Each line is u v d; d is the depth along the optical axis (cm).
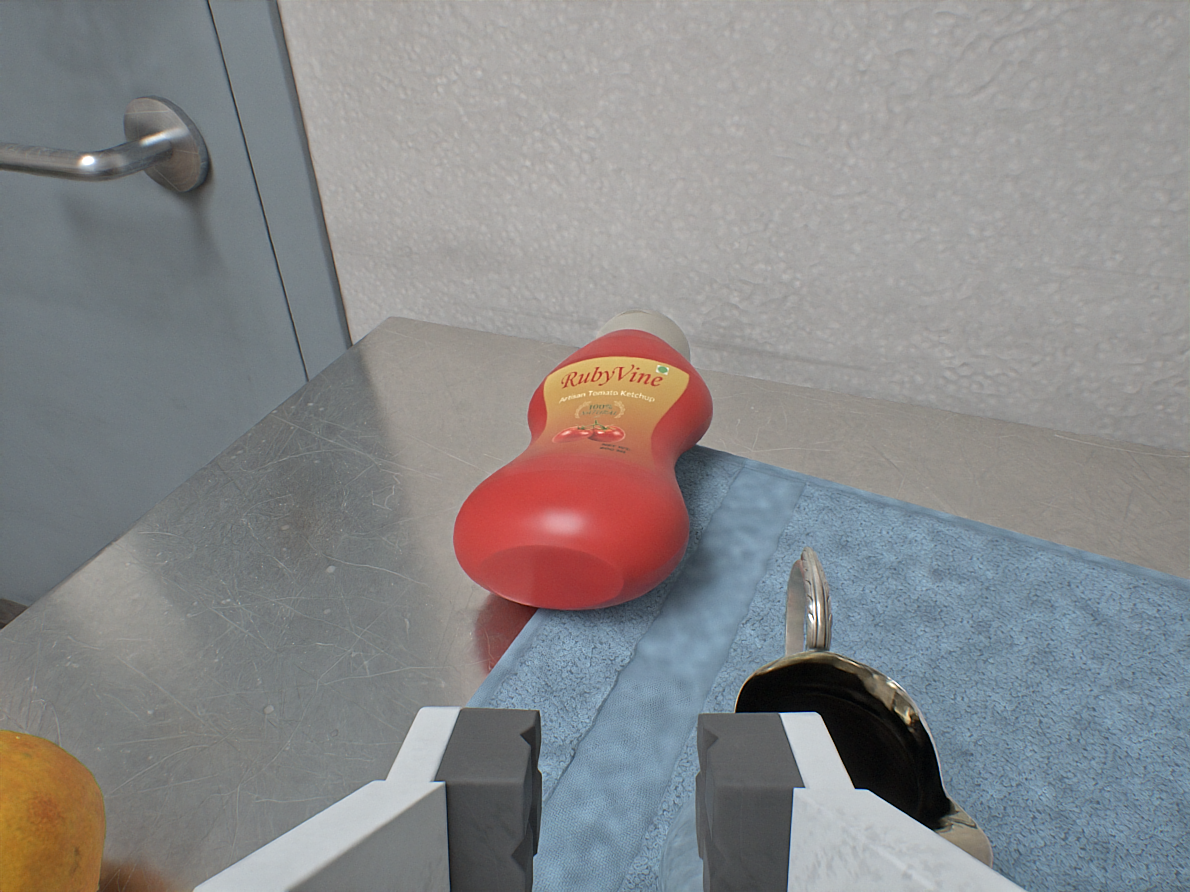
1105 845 23.4
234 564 33.7
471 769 8.4
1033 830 23.8
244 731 27.2
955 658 29.0
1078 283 40.9
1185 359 41.2
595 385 35.3
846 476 38.3
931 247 42.3
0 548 101.8
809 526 34.8
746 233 45.4
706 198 45.0
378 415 42.8
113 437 78.3
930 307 44.2
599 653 29.3
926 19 36.7
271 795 25.3
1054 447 40.1
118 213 60.6
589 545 27.1
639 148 44.7
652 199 46.1
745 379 45.6
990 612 30.7
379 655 29.8
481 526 28.6
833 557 33.2
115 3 50.2
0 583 108.1
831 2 37.6
